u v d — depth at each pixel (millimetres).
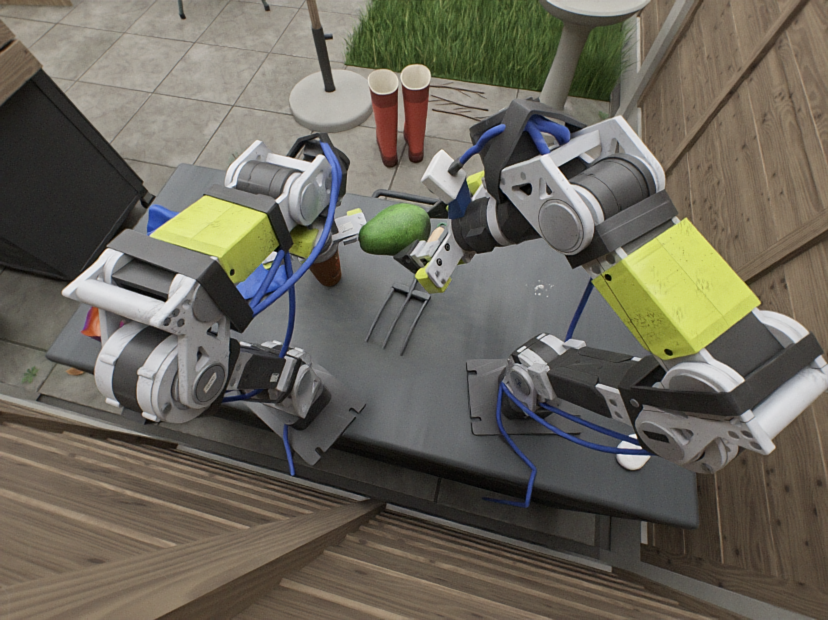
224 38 2042
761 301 695
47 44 2048
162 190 817
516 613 287
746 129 842
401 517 784
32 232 1116
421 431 588
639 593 635
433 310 679
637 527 896
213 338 286
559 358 439
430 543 556
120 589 116
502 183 299
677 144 1145
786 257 650
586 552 1000
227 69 1922
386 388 619
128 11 2177
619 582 722
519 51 1761
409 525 685
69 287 244
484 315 673
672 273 244
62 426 662
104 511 246
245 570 164
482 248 370
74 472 341
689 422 260
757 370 225
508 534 1004
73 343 664
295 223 370
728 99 933
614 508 543
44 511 225
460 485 1066
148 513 284
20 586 103
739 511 645
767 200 733
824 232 587
